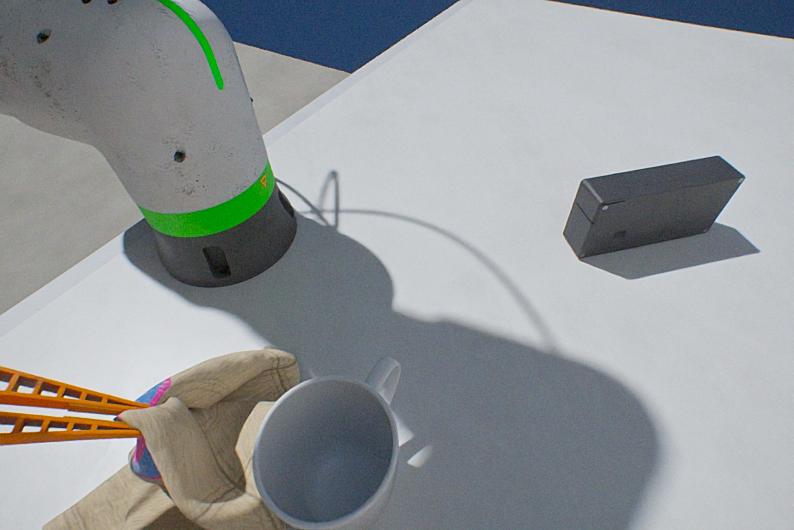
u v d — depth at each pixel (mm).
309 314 423
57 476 331
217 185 378
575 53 792
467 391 367
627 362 381
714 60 758
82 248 1656
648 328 403
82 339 411
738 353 384
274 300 436
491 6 960
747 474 320
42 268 1593
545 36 846
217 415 303
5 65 323
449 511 308
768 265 450
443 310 423
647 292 431
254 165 404
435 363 385
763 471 321
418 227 500
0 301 1497
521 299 429
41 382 212
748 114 641
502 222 502
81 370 389
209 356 395
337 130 640
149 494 310
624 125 630
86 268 475
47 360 397
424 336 404
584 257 459
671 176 423
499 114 658
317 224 507
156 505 303
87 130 334
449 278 449
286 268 463
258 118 2254
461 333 405
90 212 1794
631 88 702
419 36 868
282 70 2617
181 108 322
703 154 579
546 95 693
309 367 386
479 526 301
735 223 492
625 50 795
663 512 305
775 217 496
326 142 620
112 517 306
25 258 1629
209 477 255
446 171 568
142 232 511
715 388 364
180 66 306
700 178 420
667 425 344
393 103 688
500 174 561
